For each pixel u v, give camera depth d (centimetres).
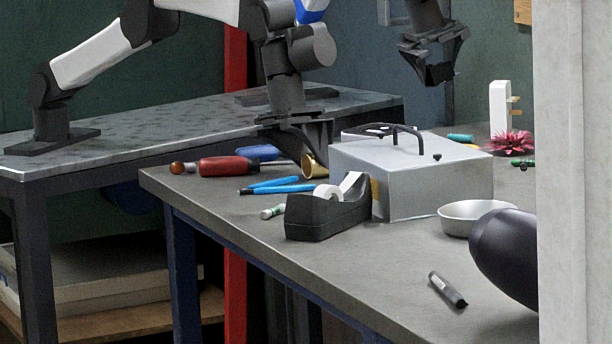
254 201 275.4
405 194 258.6
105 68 308.0
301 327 385.8
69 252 497.8
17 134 330.3
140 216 462.6
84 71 308.0
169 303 471.5
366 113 345.8
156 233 539.2
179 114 342.7
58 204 452.7
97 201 456.9
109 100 430.8
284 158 305.2
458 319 212.2
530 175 284.4
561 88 124.8
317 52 278.7
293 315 451.8
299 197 249.7
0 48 417.0
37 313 303.9
